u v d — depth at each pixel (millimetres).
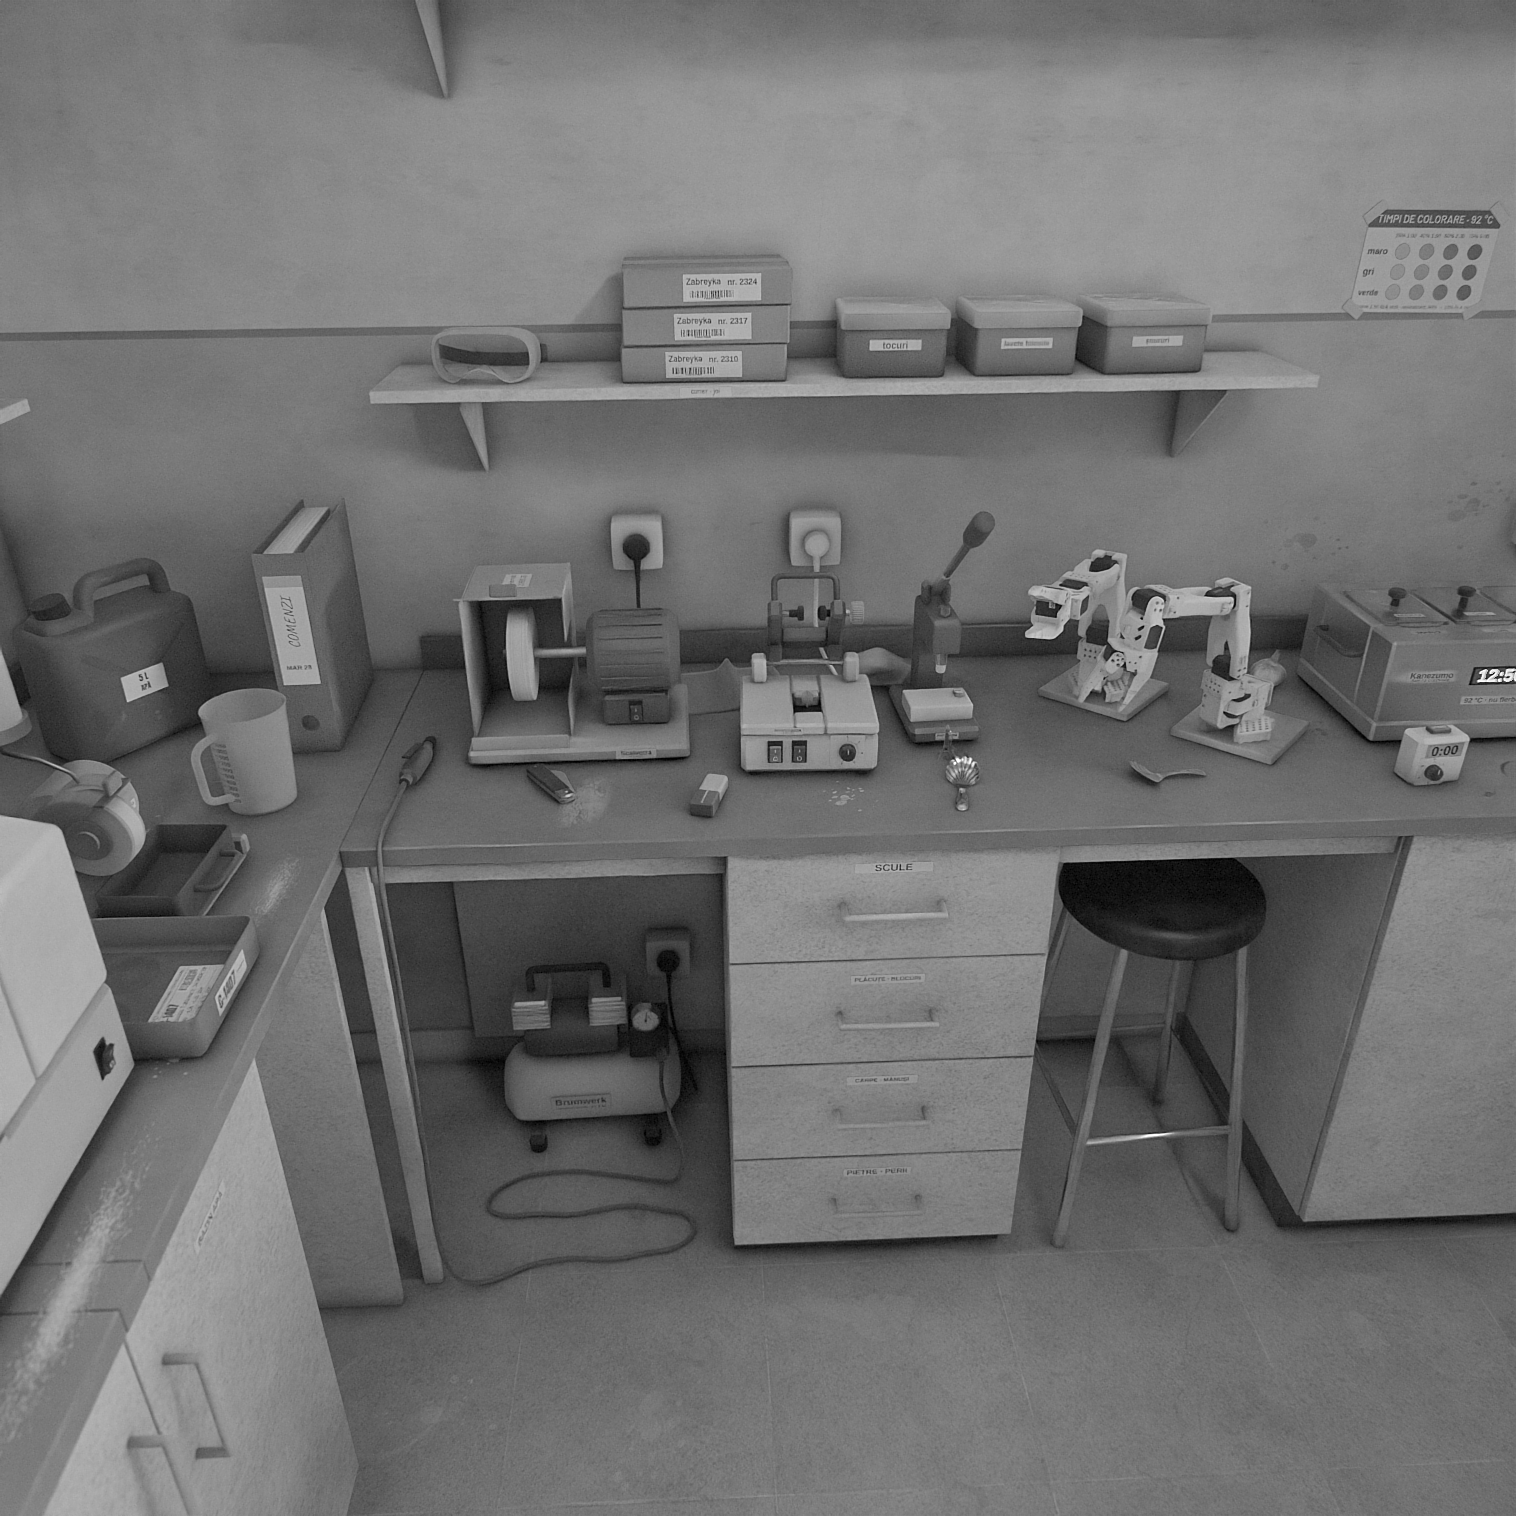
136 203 1813
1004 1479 1788
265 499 2026
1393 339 1985
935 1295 2067
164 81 1742
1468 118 1838
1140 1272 2104
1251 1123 2276
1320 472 2083
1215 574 2161
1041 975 1816
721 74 1768
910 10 1741
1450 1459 1809
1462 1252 2136
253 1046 1316
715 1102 2474
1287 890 2109
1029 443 2038
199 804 1749
